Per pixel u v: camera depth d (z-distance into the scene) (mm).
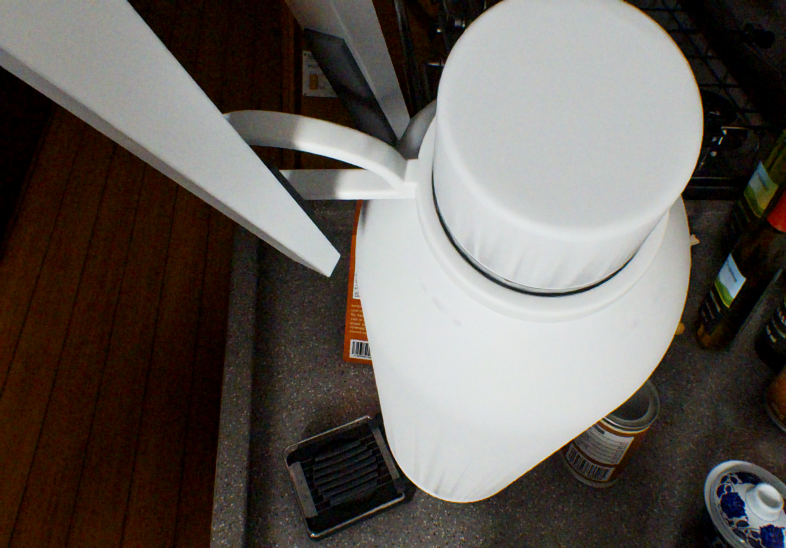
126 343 1921
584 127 116
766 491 676
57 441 1713
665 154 114
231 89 2755
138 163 2406
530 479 753
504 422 154
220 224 2262
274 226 129
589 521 729
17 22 79
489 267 131
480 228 120
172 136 102
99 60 89
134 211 2254
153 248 2159
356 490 690
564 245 112
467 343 144
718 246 1041
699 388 862
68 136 2453
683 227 155
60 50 84
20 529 1571
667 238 148
